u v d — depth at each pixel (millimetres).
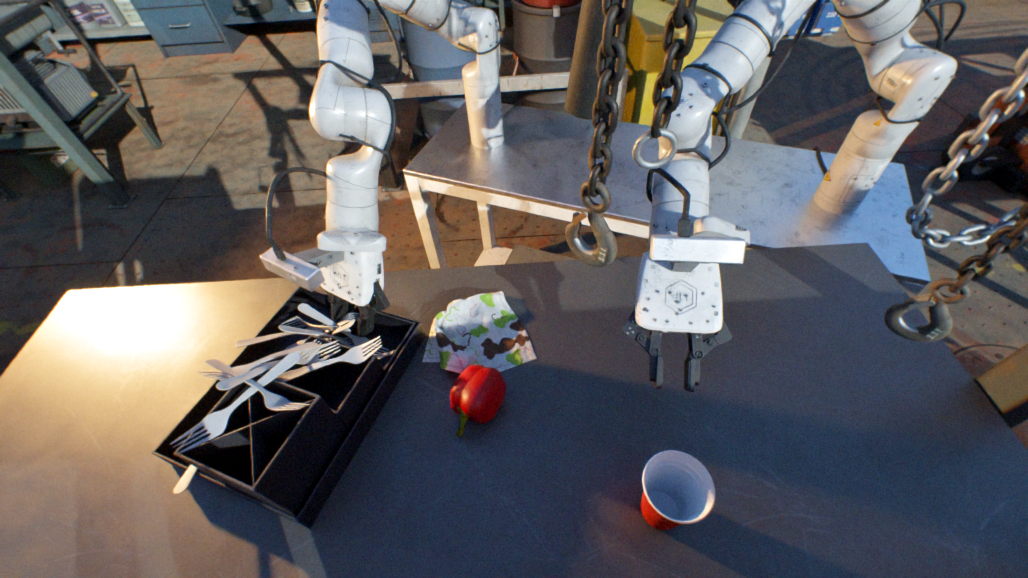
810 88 2883
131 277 2090
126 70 3582
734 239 455
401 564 573
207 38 3579
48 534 616
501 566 566
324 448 604
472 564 569
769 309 797
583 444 659
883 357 726
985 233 454
